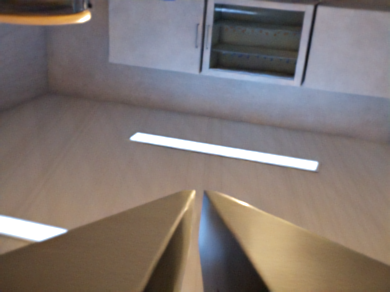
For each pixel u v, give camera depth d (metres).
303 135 4.147
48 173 3.279
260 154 3.706
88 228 0.056
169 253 0.056
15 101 4.387
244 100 4.287
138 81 4.497
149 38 3.956
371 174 3.531
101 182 3.204
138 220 0.061
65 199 2.985
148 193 3.105
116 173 3.331
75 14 0.515
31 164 3.385
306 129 4.233
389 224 2.924
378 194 3.260
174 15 3.828
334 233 2.803
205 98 4.380
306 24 3.585
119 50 4.067
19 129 3.933
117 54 4.086
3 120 4.089
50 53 4.637
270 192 3.204
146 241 0.053
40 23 0.489
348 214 3.003
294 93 4.143
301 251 0.052
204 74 3.943
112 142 3.799
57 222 2.753
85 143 3.755
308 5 3.532
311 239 0.056
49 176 3.241
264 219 0.064
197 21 3.796
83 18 0.519
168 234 0.056
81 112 4.360
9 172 3.262
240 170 3.475
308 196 3.182
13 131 3.890
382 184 3.396
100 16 4.359
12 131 3.889
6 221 2.708
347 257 0.051
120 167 3.416
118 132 3.988
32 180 3.179
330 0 3.792
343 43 3.564
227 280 0.059
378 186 3.365
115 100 4.637
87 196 3.031
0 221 2.706
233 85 4.263
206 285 0.073
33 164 3.387
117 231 0.056
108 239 0.053
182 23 3.835
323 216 2.966
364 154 3.851
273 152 3.791
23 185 3.114
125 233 0.055
